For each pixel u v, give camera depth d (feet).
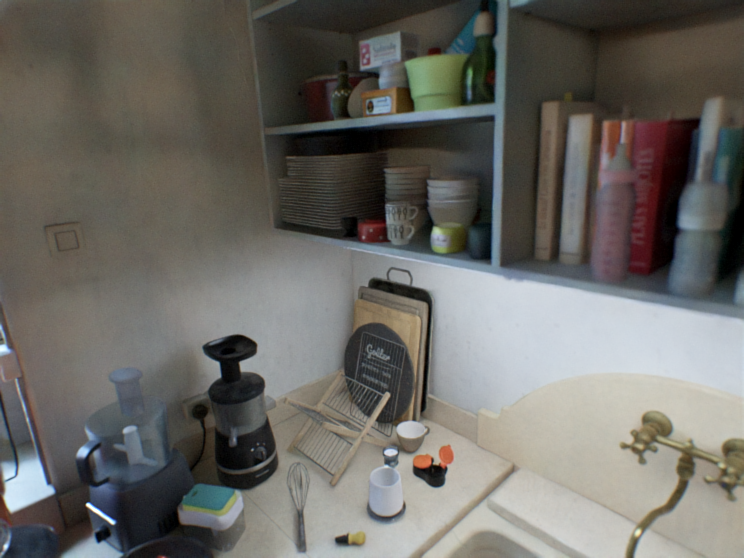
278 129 4.230
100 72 3.655
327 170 4.104
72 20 3.479
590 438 3.853
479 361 4.646
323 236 4.085
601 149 2.537
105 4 3.601
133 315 4.133
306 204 4.376
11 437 3.787
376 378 5.163
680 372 3.337
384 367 5.083
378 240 3.699
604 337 3.679
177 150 4.148
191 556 3.467
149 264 4.151
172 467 3.839
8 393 4.403
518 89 2.657
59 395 3.844
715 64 2.813
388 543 3.683
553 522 3.751
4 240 3.428
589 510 3.851
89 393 3.997
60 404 3.861
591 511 3.840
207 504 3.643
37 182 3.502
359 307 5.480
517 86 2.645
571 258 2.809
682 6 2.625
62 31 3.450
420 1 3.847
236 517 3.711
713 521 3.308
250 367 5.047
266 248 4.930
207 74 4.212
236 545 3.739
